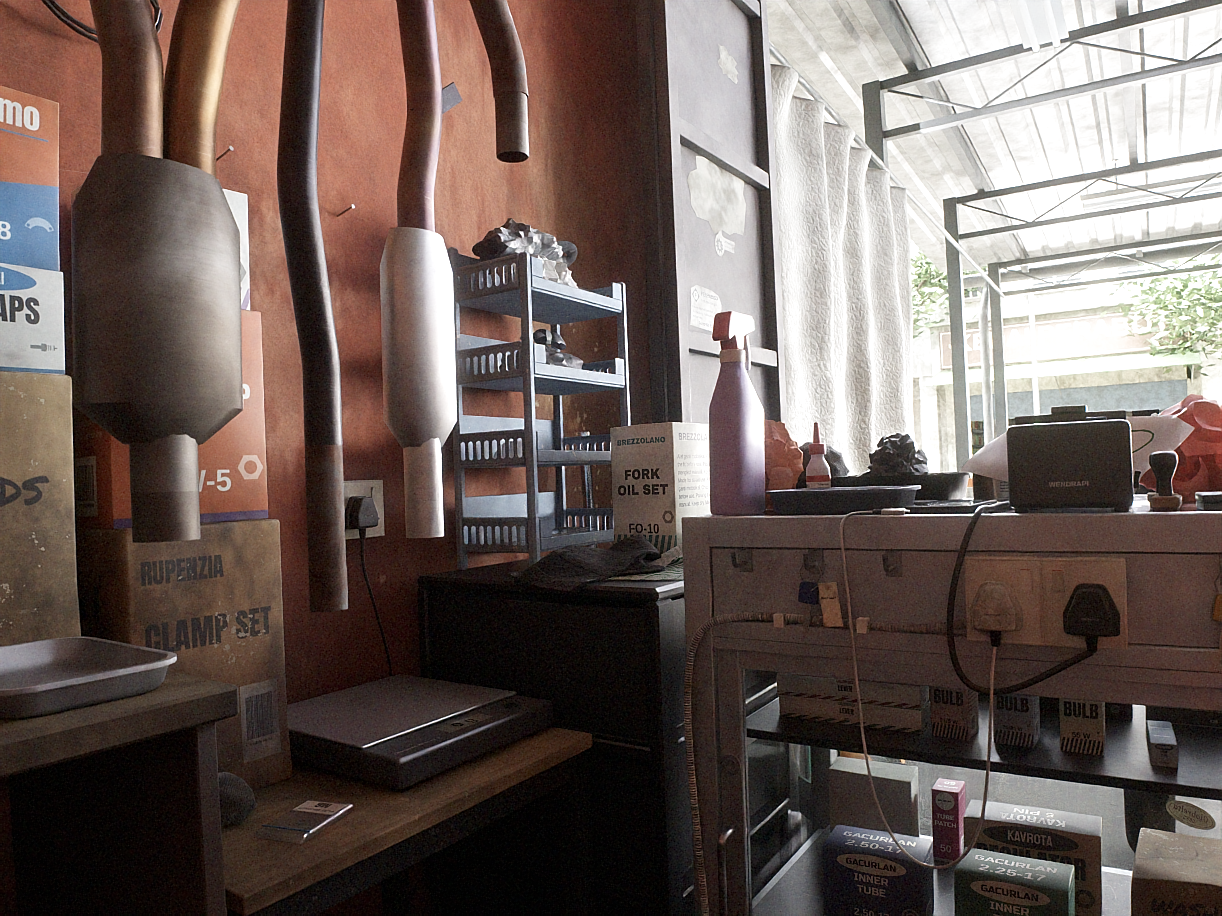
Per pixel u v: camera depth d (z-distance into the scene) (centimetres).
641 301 199.4
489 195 154.9
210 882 63.6
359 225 128.9
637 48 182.6
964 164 507.8
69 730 53.9
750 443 106.0
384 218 133.2
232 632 88.5
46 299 75.6
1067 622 76.1
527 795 97.1
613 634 109.9
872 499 96.4
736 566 98.4
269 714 91.8
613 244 190.1
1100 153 511.6
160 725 59.2
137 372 62.5
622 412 150.6
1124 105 427.7
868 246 375.7
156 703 59.3
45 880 80.2
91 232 61.7
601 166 187.2
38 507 73.6
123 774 70.2
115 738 56.4
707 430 143.3
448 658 126.8
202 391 66.2
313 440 78.6
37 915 81.7
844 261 355.7
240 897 66.1
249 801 81.1
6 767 50.6
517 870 118.2
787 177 290.8
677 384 177.6
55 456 75.1
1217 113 457.1
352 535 121.0
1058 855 104.8
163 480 65.3
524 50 165.3
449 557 142.6
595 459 141.5
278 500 115.2
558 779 102.2
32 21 89.7
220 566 87.8
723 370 107.2
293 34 78.9
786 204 290.9
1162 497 79.7
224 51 70.3
